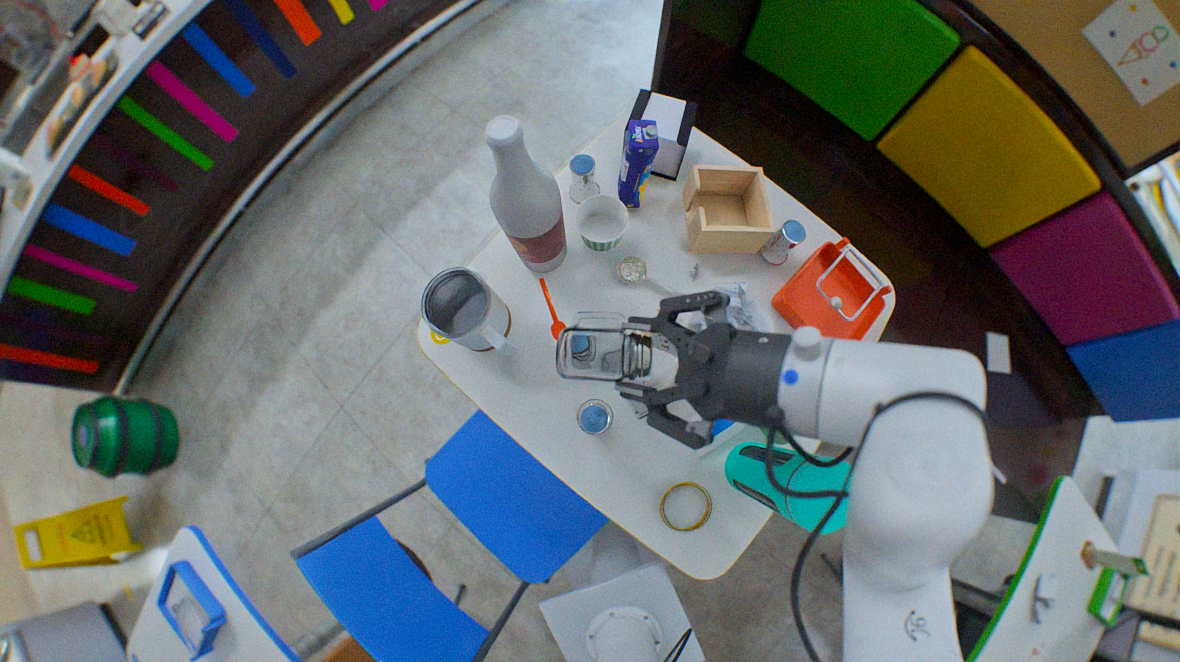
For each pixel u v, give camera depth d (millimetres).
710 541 491
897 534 131
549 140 1494
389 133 1505
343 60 1266
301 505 1137
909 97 709
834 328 560
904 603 168
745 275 582
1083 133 440
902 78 682
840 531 1160
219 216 1201
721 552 487
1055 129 477
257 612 439
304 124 1317
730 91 1057
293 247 1373
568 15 1696
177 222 1030
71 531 702
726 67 997
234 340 1273
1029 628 420
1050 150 509
